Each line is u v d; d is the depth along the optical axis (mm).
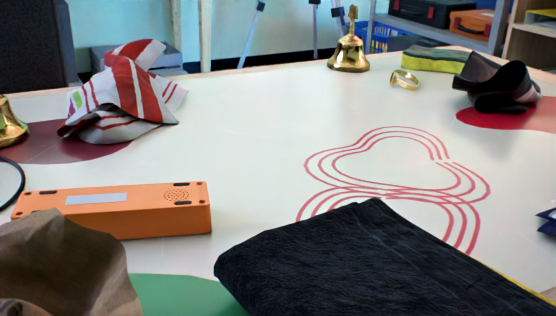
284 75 852
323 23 3766
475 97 716
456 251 387
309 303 317
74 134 616
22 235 321
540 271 404
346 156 582
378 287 332
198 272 392
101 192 440
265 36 3604
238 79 826
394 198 500
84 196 433
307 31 3734
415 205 489
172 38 3248
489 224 463
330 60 898
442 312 314
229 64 3554
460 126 671
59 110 685
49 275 322
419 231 408
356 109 718
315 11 3361
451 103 750
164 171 538
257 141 612
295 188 513
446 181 534
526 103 759
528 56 2136
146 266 397
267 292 325
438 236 444
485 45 2154
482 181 536
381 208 429
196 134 626
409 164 568
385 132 647
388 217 421
